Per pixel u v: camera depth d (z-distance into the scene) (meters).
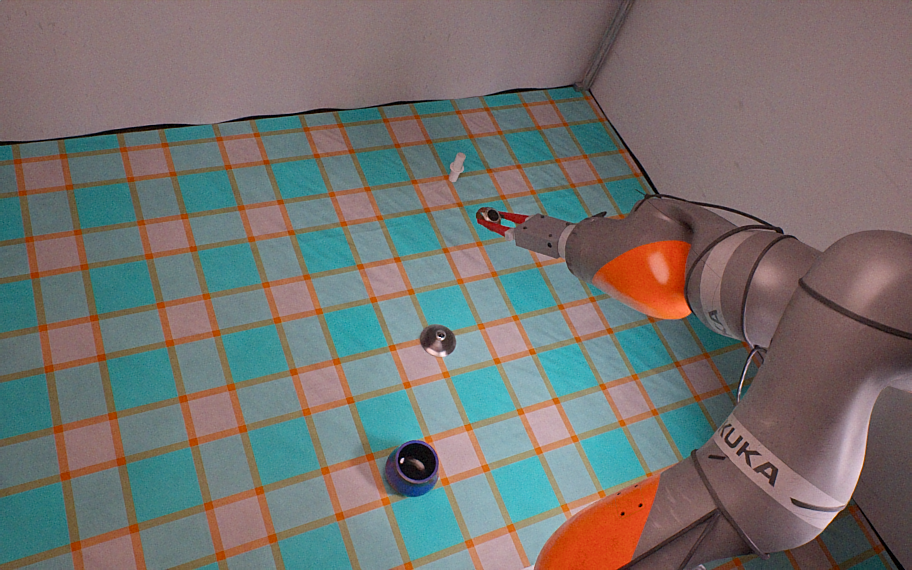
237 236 1.446
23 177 1.404
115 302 1.309
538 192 1.711
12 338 1.230
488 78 1.808
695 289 0.946
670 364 1.529
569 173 1.771
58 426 1.171
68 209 1.389
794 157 1.448
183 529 1.132
